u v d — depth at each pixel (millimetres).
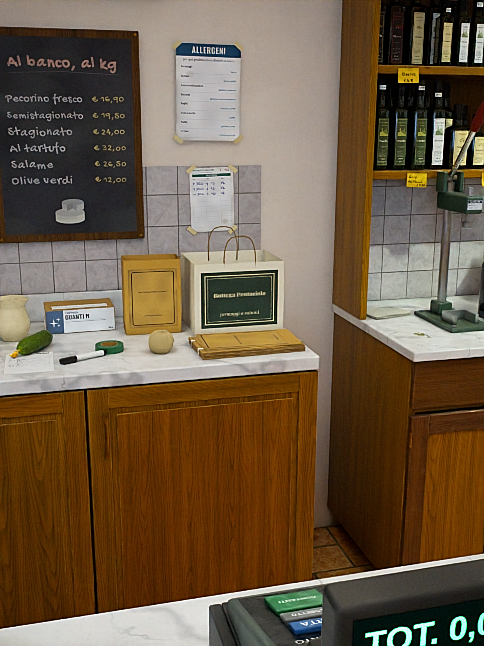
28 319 2234
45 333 2151
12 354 2057
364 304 2463
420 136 2418
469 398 2224
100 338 2257
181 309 2557
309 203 2604
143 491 2057
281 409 2103
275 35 2436
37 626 931
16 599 2039
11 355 2057
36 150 2315
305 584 1017
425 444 2224
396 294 2763
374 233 2682
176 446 2049
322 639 479
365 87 2320
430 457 2248
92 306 2325
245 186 2524
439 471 2269
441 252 2462
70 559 2055
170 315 2301
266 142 2514
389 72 2309
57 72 2276
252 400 2078
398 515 2309
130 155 2390
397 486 2304
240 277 2273
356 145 2412
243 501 2143
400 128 2399
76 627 929
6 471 1945
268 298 2312
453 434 2249
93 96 2319
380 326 2397
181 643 901
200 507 2113
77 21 2276
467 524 2345
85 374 1934
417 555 2316
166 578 2141
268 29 2425
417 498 2264
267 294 2308
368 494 2522
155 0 2318
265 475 2141
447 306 2486
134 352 2119
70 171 2355
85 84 2304
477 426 2256
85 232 2413
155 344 2086
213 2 2362
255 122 2488
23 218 2354
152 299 2277
